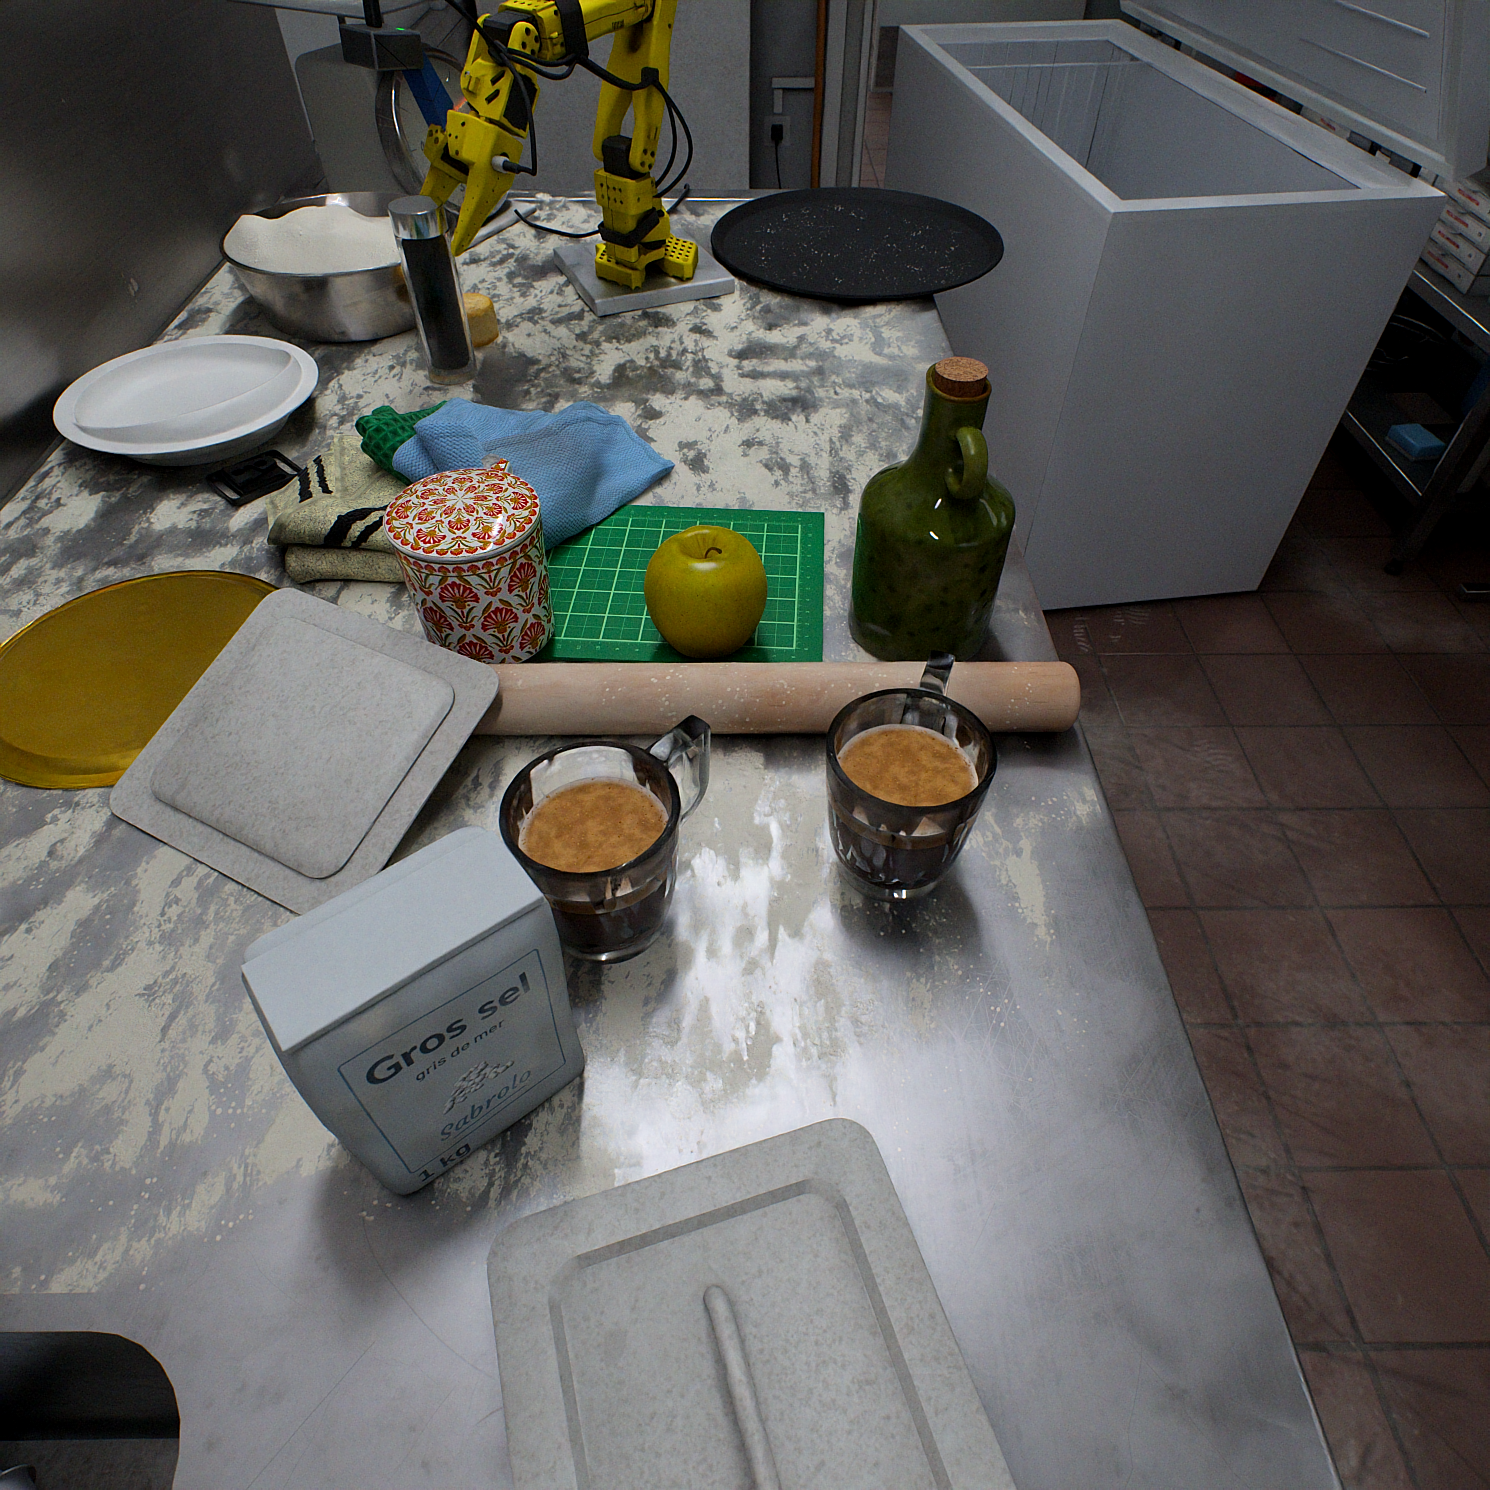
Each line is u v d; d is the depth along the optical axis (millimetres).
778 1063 438
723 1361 333
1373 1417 1100
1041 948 480
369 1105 331
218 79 1054
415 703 529
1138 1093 430
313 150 1291
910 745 479
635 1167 407
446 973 320
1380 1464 1070
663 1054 441
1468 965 1498
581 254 1039
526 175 2335
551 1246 377
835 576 684
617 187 901
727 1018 453
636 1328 363
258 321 961
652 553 696
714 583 561
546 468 680
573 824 445
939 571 559
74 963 471
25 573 681
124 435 737
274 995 305
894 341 939
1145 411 1740
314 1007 303
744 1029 449
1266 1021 1432
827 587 675
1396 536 2280
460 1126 381
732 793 546
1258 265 1572
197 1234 388
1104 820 535
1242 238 1535
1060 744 574
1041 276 1735
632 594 663
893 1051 442
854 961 474
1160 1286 377
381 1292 374
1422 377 2437
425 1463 338
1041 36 2361
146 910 491
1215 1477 336
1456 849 1650
